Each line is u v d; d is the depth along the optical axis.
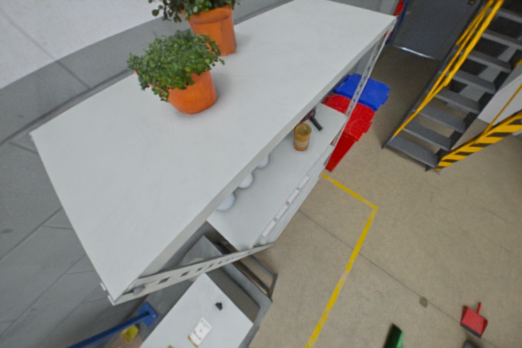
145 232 0.184
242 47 0.414
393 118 2.766
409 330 1.374
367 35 0.460
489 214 1.912
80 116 0.285
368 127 1.437
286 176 0.811
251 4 0.529
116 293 0.152
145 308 0.863
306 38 0.442
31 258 0.374
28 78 0.249
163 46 0.225
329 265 1.657
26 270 0.374
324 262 1.671
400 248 1.734
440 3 3.127
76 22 0.263
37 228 0.360
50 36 0.246
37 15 0.223
